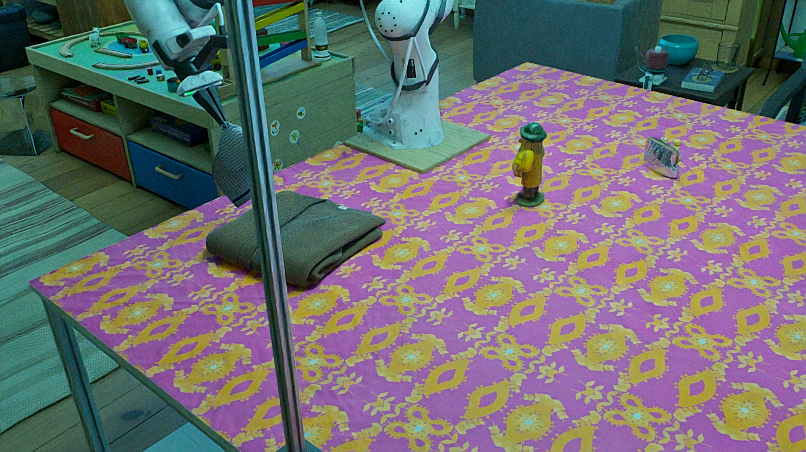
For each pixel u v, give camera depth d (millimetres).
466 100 2255
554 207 1678
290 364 969
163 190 3304
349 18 5869
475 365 1229
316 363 1242
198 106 2847
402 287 1424
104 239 3052
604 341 1274
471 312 1352
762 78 4528
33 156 3788
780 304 1352
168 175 3138
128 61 3386
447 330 1309
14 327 2567
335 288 1426
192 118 2885
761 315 1326
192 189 3142
